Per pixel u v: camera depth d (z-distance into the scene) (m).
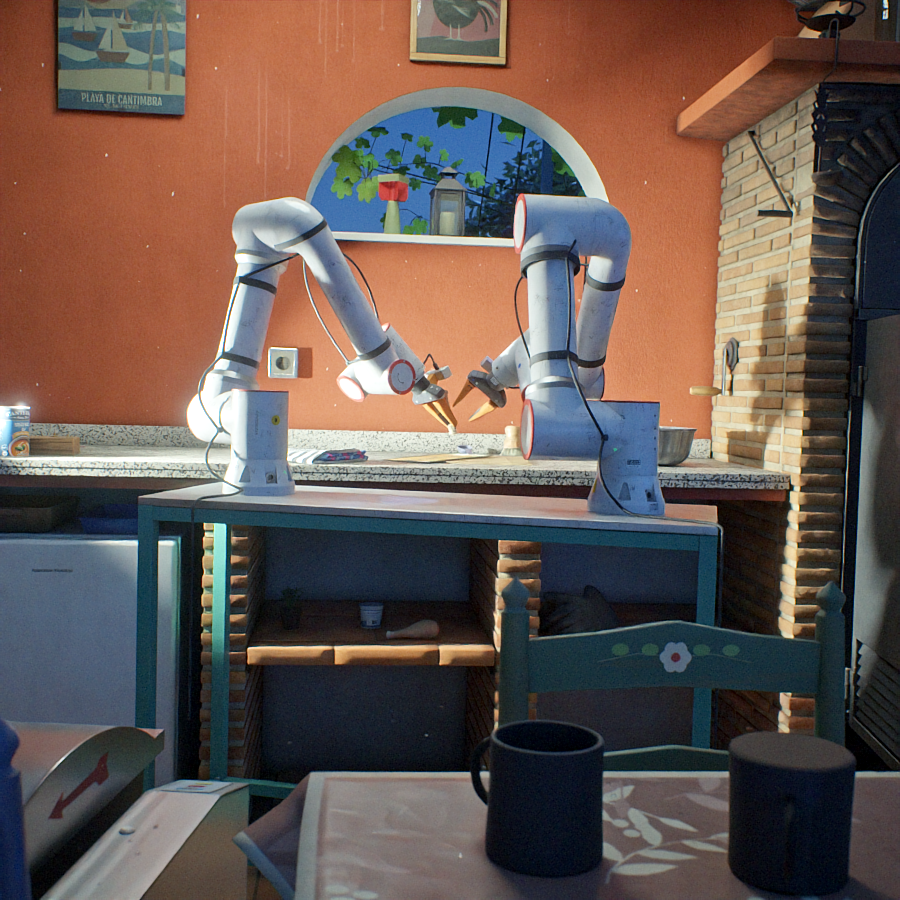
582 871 0.833
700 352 3.299
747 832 0.825
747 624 2.981
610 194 3.249
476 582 3.130
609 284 2.326
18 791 0.672
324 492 2.388
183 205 3.142
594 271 2.325
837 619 1.217
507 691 1.185
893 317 2.445
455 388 3.240
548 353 2.149
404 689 3.267
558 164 4.267
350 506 2.125
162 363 3.162
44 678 2.592
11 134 3.091
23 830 0.677
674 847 0.889
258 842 0.972
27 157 3.098
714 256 3.287
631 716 3.333
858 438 2.687
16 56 3.081
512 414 3.259
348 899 0.771
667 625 1.205
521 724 0.900
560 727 0.901
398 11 3.166
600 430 2.101
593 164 3.240
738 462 3.079
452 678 3.278
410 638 2.764
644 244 3.266
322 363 3.202
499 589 2.674
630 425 2.117
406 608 3.136
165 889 0.956
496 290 3.235
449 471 2.633
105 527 2.661
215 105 3.135
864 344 2.675
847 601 2.707
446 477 2.634
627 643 1.203
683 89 3.251
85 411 3.150
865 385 2.628
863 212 2.648
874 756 2.920
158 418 3.169
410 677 3.267
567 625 2.779
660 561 3.315
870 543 2.555
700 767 1.207
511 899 0.791
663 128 3.252
